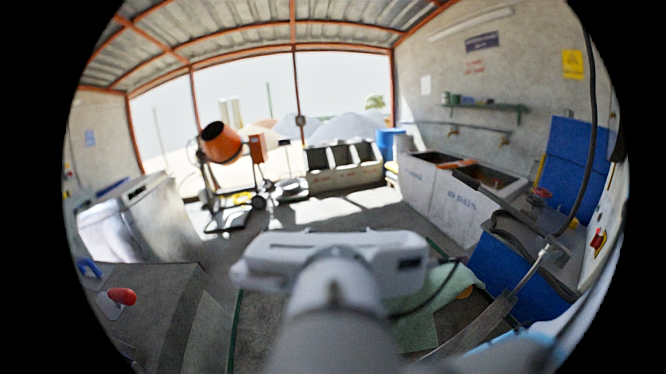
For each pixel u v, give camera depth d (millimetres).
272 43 1998
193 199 2372
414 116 2508
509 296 203
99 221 277
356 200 2191
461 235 1190
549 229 251
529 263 199
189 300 195
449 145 1937
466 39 1184
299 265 121
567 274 122
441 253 407
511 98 988
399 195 2158
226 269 1116
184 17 768
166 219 760
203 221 1808
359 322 52
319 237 178
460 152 1781
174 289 186
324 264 99
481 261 357
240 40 1662
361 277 90
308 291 74
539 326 52
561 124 260
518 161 1070
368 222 1712
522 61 739
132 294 92
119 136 1208
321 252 130
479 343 166
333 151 2843
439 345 193
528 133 917
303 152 2469
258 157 2020
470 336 171
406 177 1929
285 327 53
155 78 1396
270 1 1121
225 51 1797
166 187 848
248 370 156
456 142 1812
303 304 64
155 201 678
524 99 865
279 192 2360
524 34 589
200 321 201
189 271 238
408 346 204
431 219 1576
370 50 2678
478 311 230
